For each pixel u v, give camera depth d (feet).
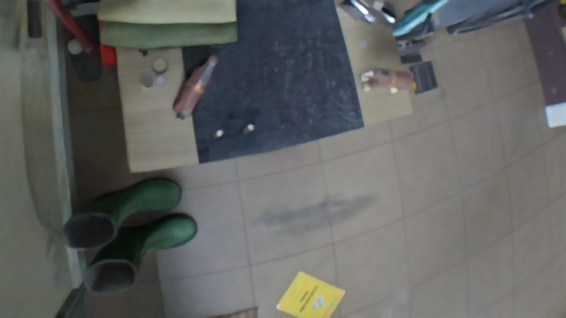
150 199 3.361
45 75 3.470
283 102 1.492
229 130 1.460
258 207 3.459
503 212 3.075
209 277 3.200
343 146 3.638
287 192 3.499
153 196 3.382
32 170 2.638
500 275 2.735
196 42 1.528
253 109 1.487
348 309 2.919
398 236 3.186
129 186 3.545
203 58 1.574
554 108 3.325
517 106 3.580
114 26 1.597
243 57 1.570
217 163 3.654
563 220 2.810
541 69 3.652
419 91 3.091
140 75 1.583
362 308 2.901
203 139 1.451
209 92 1.521
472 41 3.974
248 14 1.639
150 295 3.144
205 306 3.074
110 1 1.600
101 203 2.919
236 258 3.265
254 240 3.328
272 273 3.174
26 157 2.575
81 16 4.245
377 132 3.663
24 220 2.249
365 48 1.561
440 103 3.718
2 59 2.475
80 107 3.914
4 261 1.790
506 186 3.201
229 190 3.543
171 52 1.612
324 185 3.496
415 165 3.477
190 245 3.342
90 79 3.979
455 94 3.740
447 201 3.261
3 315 1.550
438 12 2.664
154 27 1.580
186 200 3.524
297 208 3.426
